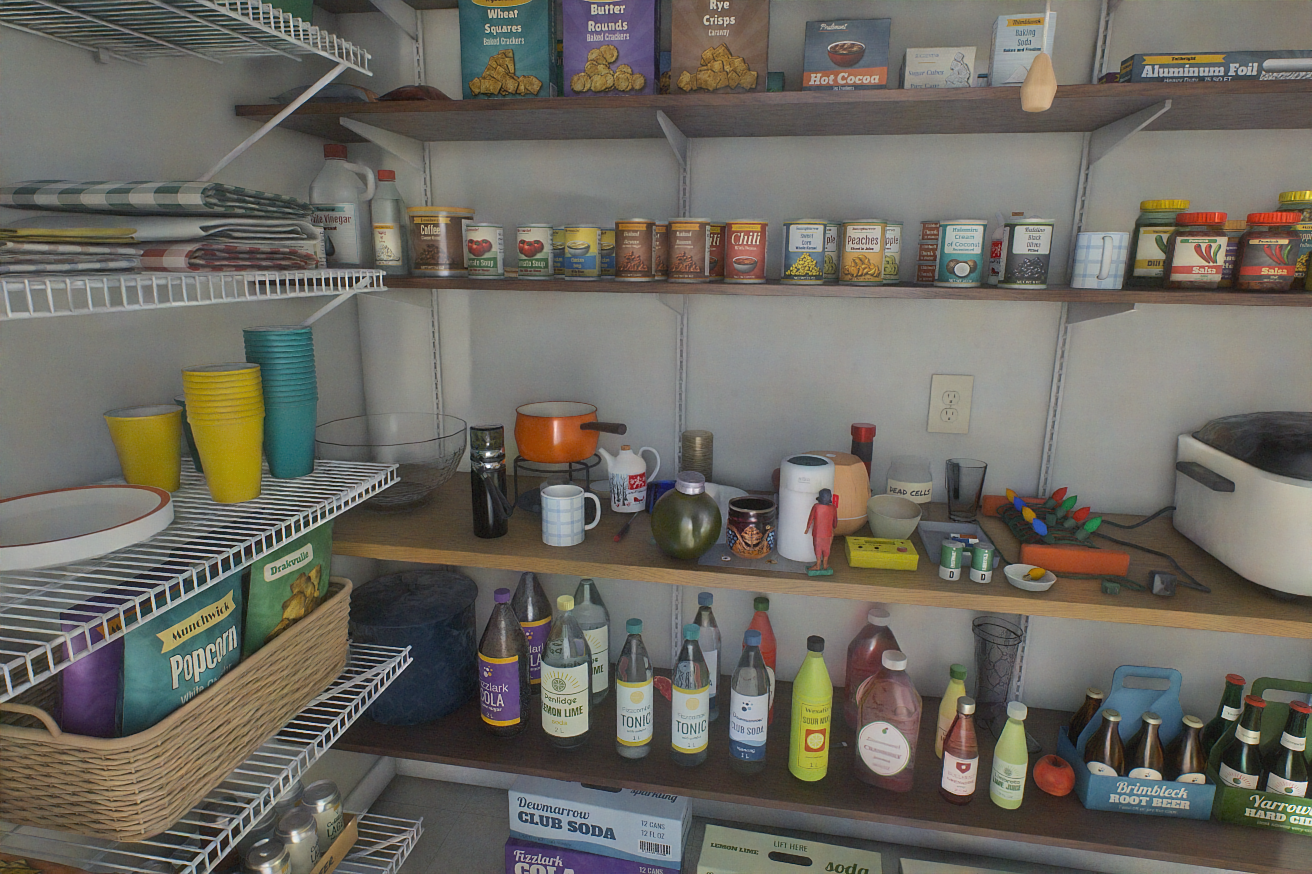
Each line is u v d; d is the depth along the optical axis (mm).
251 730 1043
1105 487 1624
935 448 1669
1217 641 1653
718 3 1290
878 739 1445
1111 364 1568
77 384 1127
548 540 1401
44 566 827
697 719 1490
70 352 1113
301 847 1240
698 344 1711
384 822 1939
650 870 1665
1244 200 1461
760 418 1724
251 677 1026
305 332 1151
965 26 1480
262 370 1124
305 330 1147
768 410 1716
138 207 911
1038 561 1308
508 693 1562
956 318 1601
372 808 1988
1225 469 1289
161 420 1064
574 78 1357
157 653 876
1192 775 1386
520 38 1358
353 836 1366
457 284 1404
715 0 1290
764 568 1307
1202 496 1365
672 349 1724
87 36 1114
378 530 1467
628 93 1344
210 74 1347
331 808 1311
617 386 1767
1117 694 1442
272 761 1611
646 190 1656
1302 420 1305
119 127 1174
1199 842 1344
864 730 1457
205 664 942
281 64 1527
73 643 870
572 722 1538
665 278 1523
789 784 1480
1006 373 1608
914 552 1310
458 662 1683
